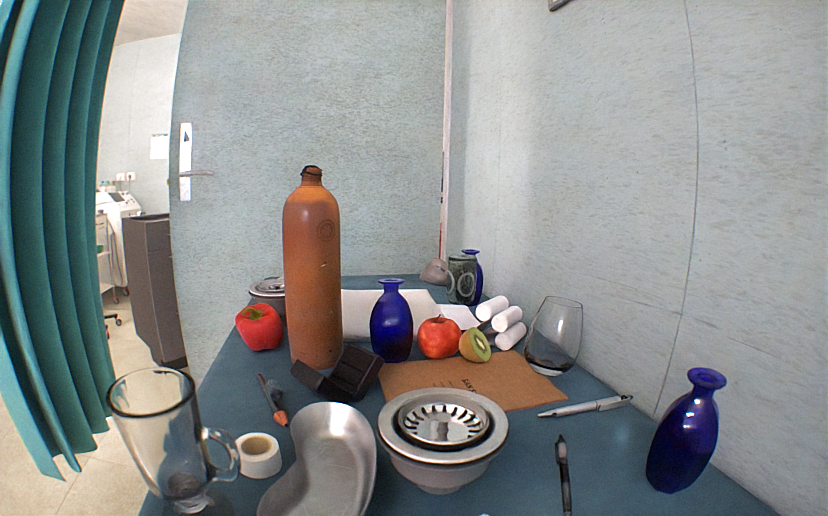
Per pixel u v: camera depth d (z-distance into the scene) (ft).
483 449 0.893
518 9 2.538
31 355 1.507
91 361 2.473
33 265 1.696
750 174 0.972
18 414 1.335
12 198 1.494
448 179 4.493
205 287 3.862
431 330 1.911
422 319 2.486
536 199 2.542
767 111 0.851
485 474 1.098
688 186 1.282
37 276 1.728
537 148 2.490
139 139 10.162
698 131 1.193
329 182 4.171
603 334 1.849
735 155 1.030
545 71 2.293
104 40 2.349
